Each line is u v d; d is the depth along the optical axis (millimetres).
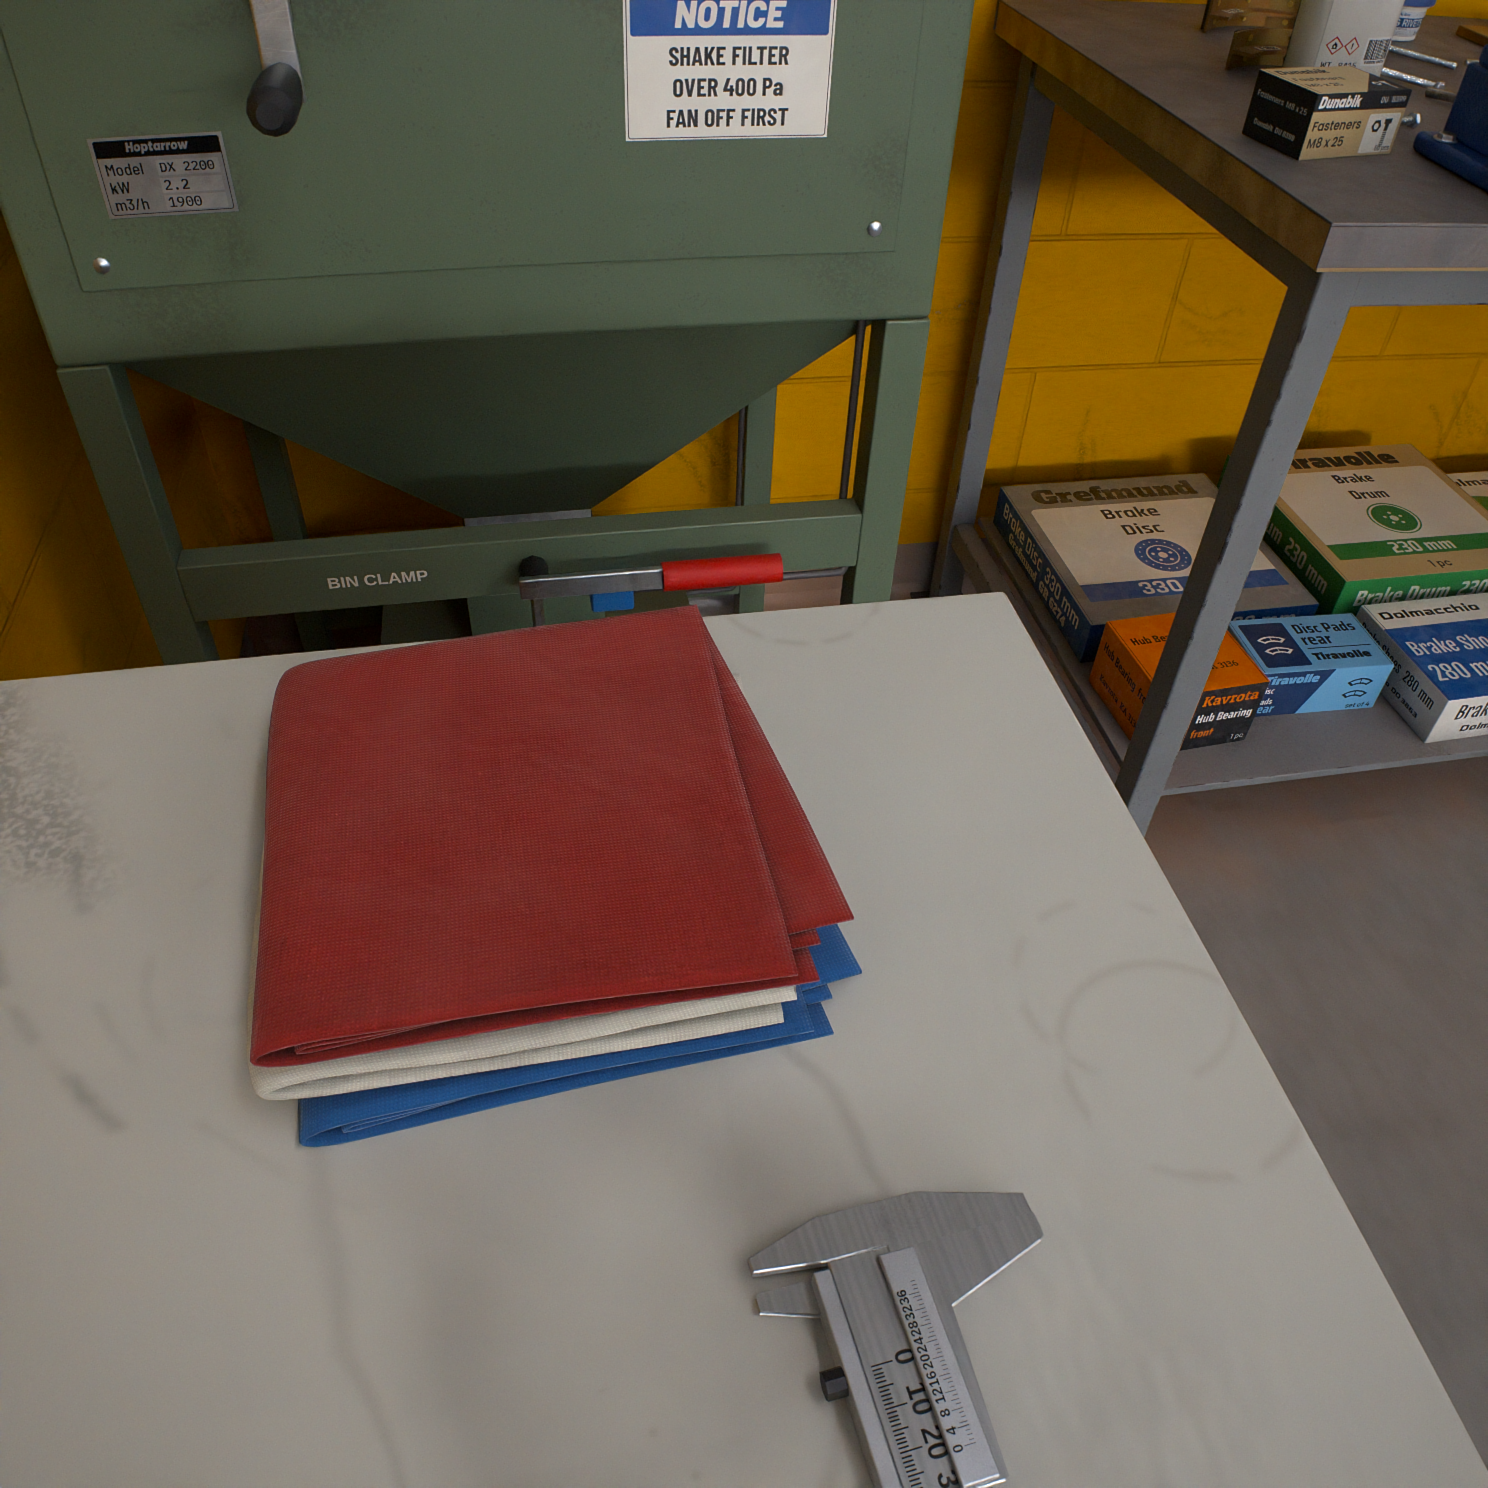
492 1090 327
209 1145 320
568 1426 273
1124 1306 297
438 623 1459
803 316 975
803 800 422
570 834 360
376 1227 305
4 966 358
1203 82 1161
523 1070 331
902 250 950
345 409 1054
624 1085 339
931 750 443
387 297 900
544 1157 322
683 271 930
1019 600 2027
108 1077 333
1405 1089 1365
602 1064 334
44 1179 310
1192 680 1250
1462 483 1927
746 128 859
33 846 393
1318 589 1660
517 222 876
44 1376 274
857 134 877
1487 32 1393
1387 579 1612
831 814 418
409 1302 292
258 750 430
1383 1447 274
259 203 831
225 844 397
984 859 405
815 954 367
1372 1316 296
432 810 365
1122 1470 269
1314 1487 267
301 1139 316
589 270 915
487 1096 333
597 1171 319
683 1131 329
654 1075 341
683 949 330
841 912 345
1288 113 983
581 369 1046
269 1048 302
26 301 1035
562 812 366
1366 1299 300
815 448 1803
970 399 1726
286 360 966
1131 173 1590
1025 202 1522
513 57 798
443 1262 300
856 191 906
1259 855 1625
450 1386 278
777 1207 314
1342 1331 294
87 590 1129
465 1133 326
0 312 978
